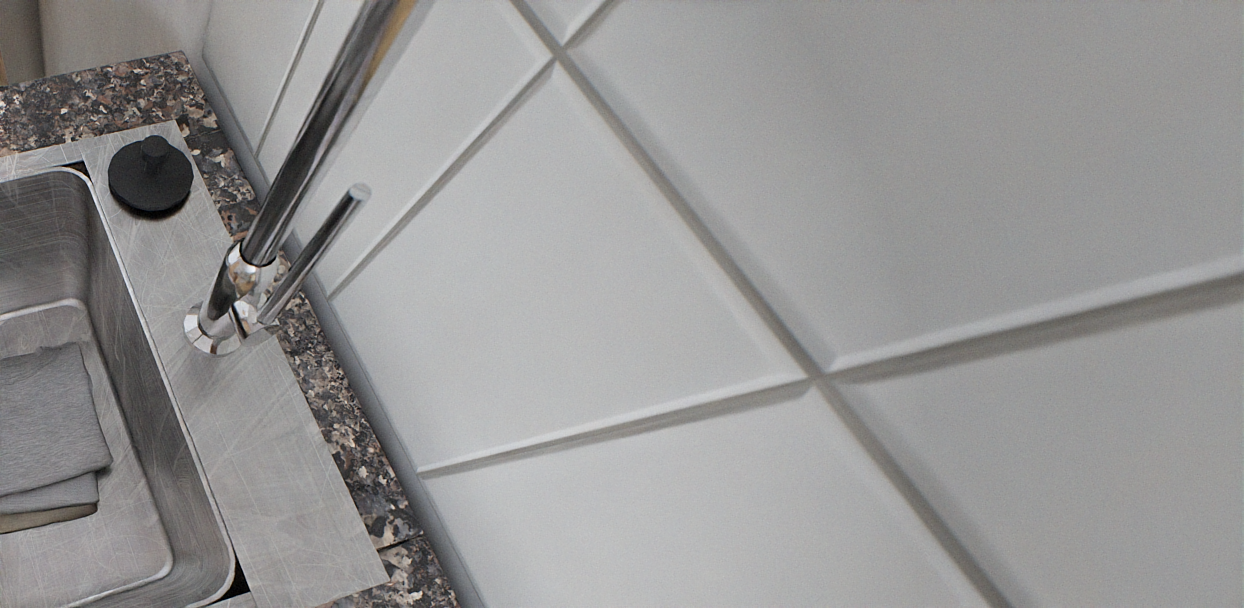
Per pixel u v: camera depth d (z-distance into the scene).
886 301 0.106
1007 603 0.103
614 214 0.148
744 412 0.133
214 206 0.312
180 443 0.280
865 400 0.113
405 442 0.265
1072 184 0.085
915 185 0.099
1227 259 0.076
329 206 0.268
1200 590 0.084
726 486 0.141
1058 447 0.093
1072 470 0.092
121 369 0.395
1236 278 0.076
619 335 0.156
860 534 0.119
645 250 0.143
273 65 0.279
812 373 0.119
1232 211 0.075
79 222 0.363
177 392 0.273
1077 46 0.081
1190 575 0.085
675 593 0.162
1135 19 0.077
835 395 0.117
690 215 0.132
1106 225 0.083
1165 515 0.085
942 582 0.110
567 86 0.150
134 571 0.406
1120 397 0.086
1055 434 0.093
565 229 0.162
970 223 0.095
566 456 0.183
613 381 0.161
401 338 0.245
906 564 0.114
